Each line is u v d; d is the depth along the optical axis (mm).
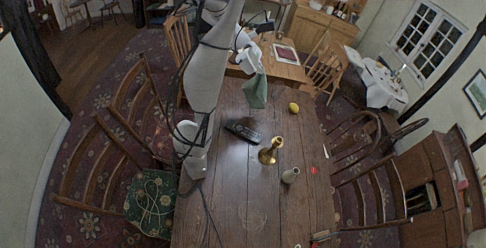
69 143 1228
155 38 2489
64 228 776
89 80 1741
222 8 413
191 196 655
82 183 1078
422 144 1290
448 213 730
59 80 1570
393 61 2178
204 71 330
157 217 790
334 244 616
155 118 1649
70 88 1596
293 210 696
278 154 848
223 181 721
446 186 856
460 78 953
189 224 588
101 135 1394
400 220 543
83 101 1546
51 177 964
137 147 1432
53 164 1040
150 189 870
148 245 989
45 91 918
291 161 839
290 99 1093
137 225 732
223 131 865
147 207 802
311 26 2537
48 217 743
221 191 694
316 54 3028
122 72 1926
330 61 1920
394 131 1623
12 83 471
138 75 1944
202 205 644
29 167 700
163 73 2036
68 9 2233
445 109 1222
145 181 888
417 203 1414
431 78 1440
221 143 825
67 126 1288
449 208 745
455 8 752
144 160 1382
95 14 2841
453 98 1090
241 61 539
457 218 601
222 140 835
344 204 1481
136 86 1836
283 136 917
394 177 675
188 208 624
